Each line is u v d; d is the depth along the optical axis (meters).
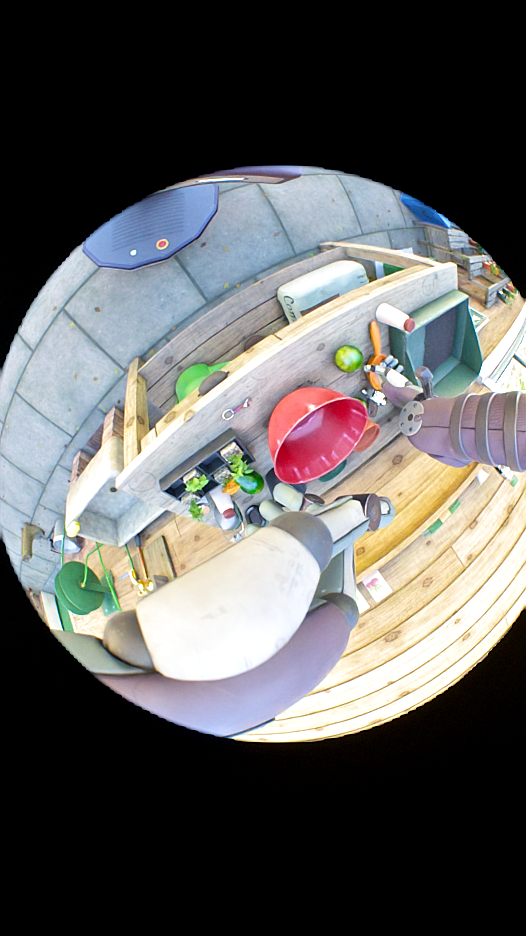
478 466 0.566
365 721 0.358
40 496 1.112
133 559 1.148
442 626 0.513
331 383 0.660
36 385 0.712
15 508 0.937
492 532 0.591
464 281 1.228
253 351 0.595
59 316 0.586
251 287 0.881
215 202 0.465
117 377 1.047
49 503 1.207
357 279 0.866
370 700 0.441
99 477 0.824
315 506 0.131
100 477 0.819
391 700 0.403
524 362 0.796
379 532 0.799
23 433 0.782
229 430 0.587
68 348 0.745
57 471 1.127
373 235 1.005
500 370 0.879
